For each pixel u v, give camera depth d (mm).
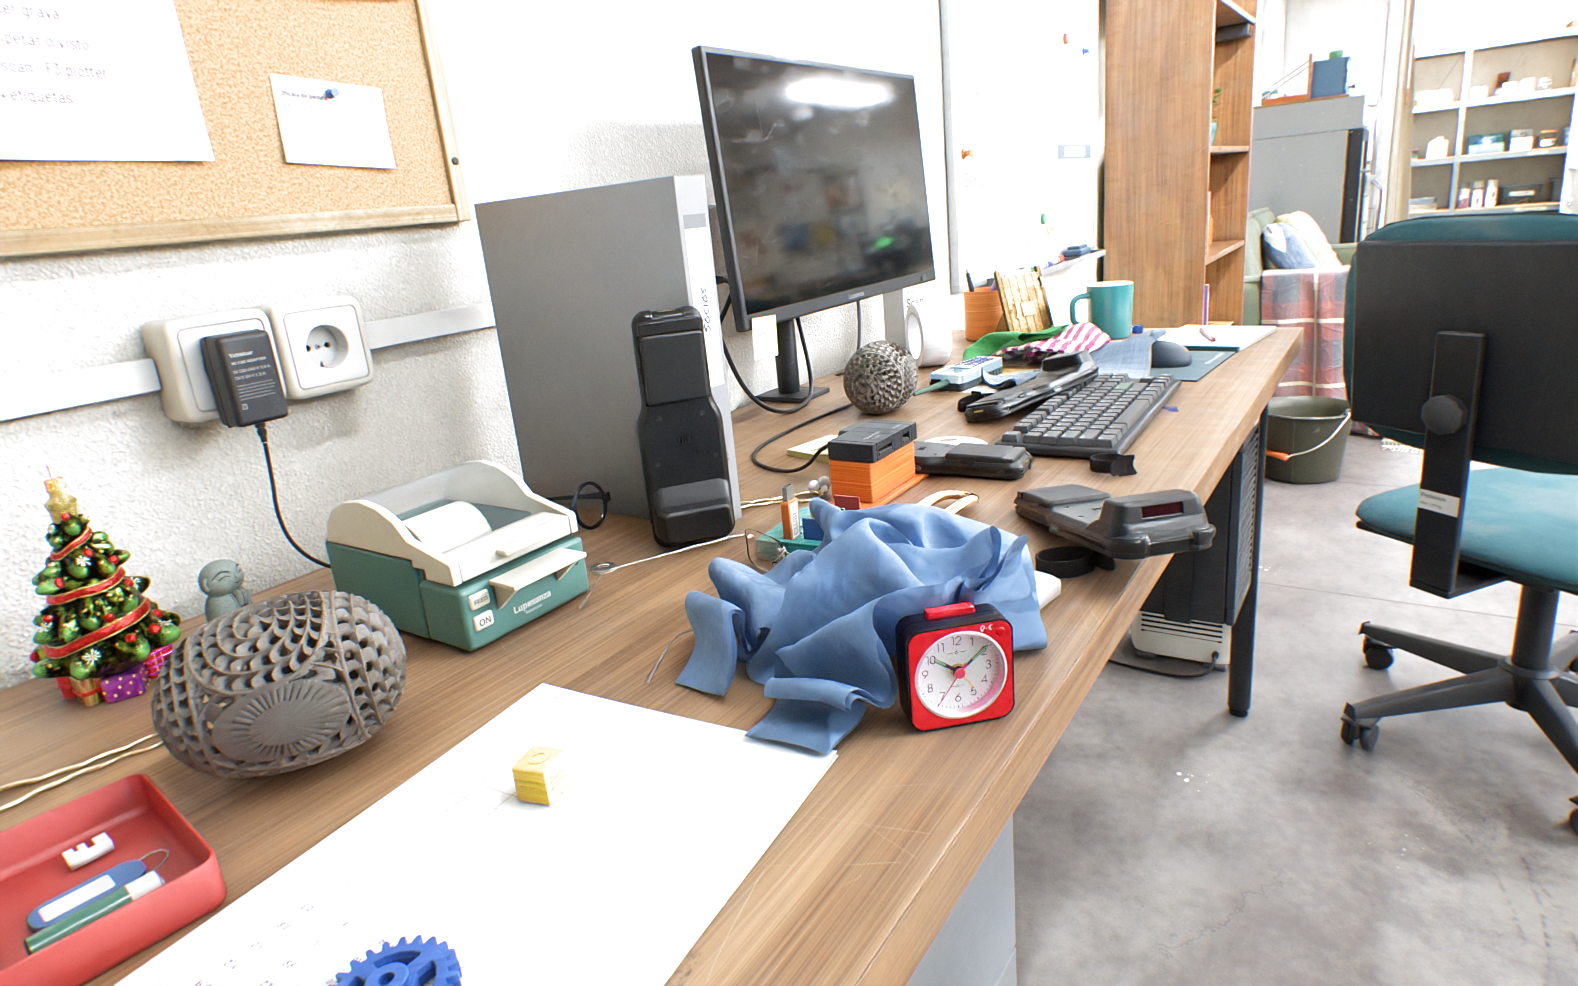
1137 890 1329
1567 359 1191
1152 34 2621
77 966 365
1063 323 2673
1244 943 1221
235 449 794
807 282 1174
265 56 775
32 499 678
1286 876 1328
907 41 1740
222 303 775
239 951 376
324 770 506
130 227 699
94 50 675
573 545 693
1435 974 1147
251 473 807
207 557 783
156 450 743
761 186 1089
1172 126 2659
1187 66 2594
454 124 925
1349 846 1373
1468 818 1406
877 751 473
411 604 652
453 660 624
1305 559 2371
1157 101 2663
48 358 679
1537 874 1287
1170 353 1310
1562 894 1249
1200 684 1844
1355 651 1909
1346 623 2027
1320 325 3290
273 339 770
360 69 845
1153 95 2664
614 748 497
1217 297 3432
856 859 396
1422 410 1347
